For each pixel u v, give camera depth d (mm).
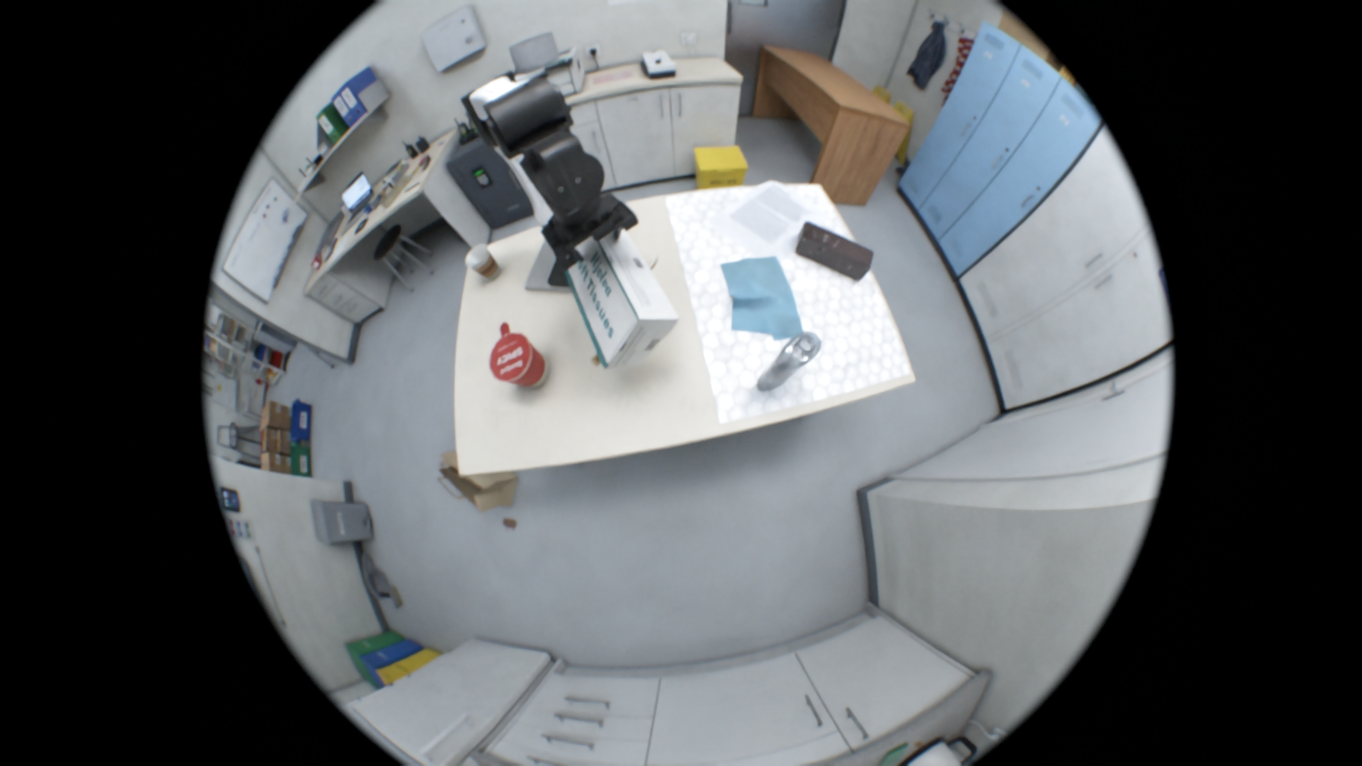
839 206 1630
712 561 1105
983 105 545
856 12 747
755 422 557
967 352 1337
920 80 1001
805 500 1167
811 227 597
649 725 497
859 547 1087
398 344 1428
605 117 1111
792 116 1940
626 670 920
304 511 567
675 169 1566
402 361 1391
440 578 1023
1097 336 386
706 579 1081
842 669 608
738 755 315
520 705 509
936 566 599
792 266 652
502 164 1192
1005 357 1116
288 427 1042
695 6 716
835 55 1259
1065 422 471
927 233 1582
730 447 1241
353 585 722
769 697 580
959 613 427
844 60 1291
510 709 455
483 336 621
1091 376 450
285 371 1456
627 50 970
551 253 661
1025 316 905
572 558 1107
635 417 564
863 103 945
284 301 586
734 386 576
